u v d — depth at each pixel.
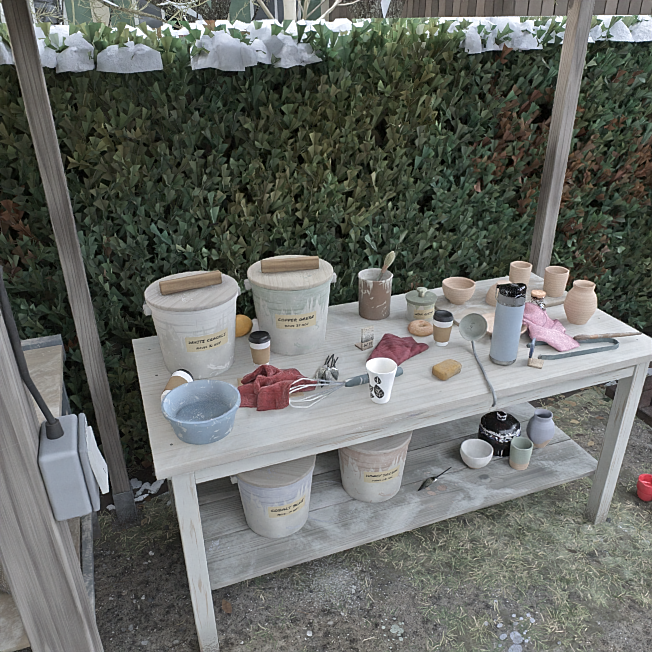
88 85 1.836
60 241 1.761
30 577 0.616
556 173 2.284
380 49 2.049
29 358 1.779
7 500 0.569
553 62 2.326
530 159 2.491
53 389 1.628
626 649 1.809
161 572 2.079
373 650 1.814
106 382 2.005
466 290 2.109
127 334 2.216
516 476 2.171
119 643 1.843
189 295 1.698
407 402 1.650
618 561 2.100
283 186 2.149
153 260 2.362
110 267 2.038
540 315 1.986
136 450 2.451
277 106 2.077
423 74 2.157
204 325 1.674
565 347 1.890
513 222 2.598
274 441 1.504
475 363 1.831
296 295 1.768
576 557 2.117
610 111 2.550
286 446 1.516
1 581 1.719
